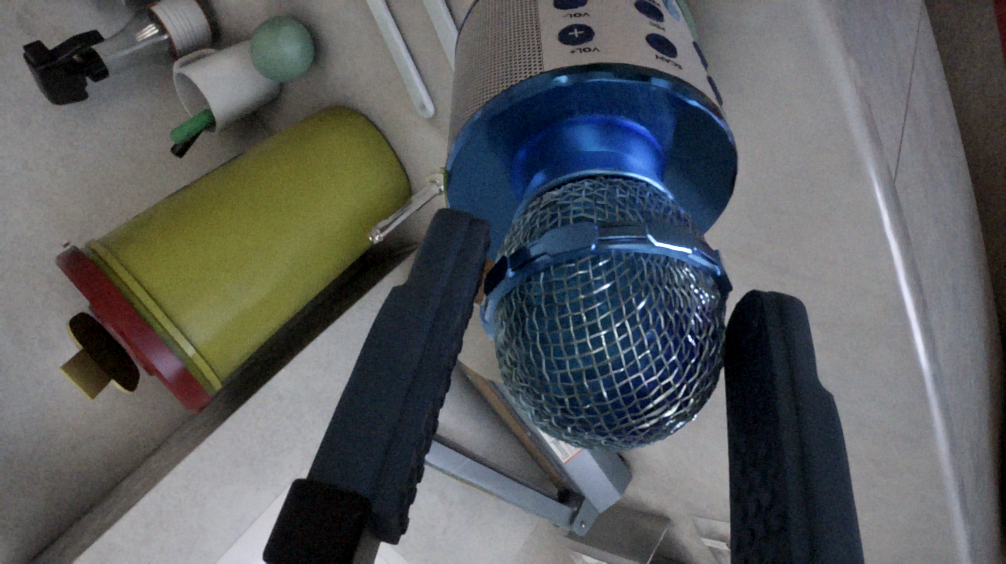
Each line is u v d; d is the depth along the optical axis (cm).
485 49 12.2
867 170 26.0
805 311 9.3
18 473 45.4
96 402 50.5
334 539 5.7
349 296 58.9
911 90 53.8
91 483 49.3
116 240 37.0
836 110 25.0
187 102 53.3
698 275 9.5
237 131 62.6
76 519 48.0
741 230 33.5
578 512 60.0
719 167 11.9
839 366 35.2
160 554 39.8
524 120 10.7
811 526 6.7
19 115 47.9
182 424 55.8
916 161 49.6
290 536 5.6
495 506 62.1
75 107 51.2
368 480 6.3
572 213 9.9
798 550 6.5
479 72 11.8
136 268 35.7
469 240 9.2
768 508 7.3
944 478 35.1
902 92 49.5
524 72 10.6
